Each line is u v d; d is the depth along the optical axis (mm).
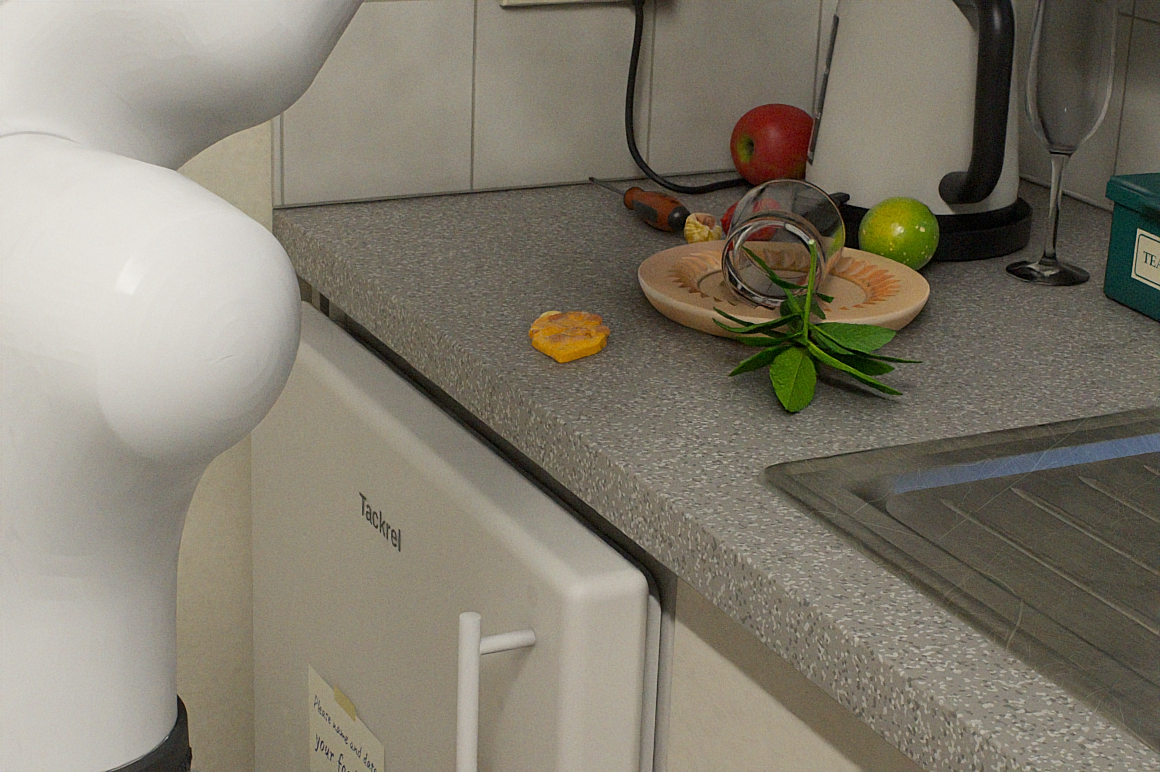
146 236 757
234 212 783
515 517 1276
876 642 992
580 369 1333
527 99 1717
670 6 1747
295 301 801
